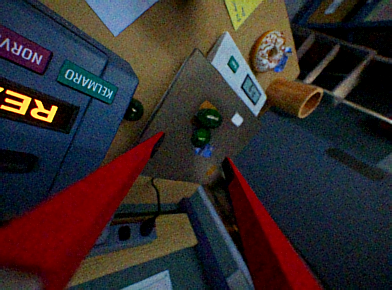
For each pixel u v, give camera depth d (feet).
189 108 0.971
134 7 0.692
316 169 3.895
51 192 0.544
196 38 0.903
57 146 0.457
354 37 3.400
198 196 2.719
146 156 0.280
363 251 2.947
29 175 0.471
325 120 4.467
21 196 0.501
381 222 2.912
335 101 3.469
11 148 0.406
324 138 4.345
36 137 0.417
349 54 3.772
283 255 0.184
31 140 0.416
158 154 1.095
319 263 3.306
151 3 0.710
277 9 1.031
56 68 0.401
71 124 0.453
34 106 0.392
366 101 3.954
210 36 0.933
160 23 0.777
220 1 0.843
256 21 1.013
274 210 4.255
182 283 1.349
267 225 0.226
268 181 4.629
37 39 0.366
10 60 0.343
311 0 4.269
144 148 0.283
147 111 1.045
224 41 0.908
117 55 0.733
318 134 4.480
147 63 0.862
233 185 0.348
